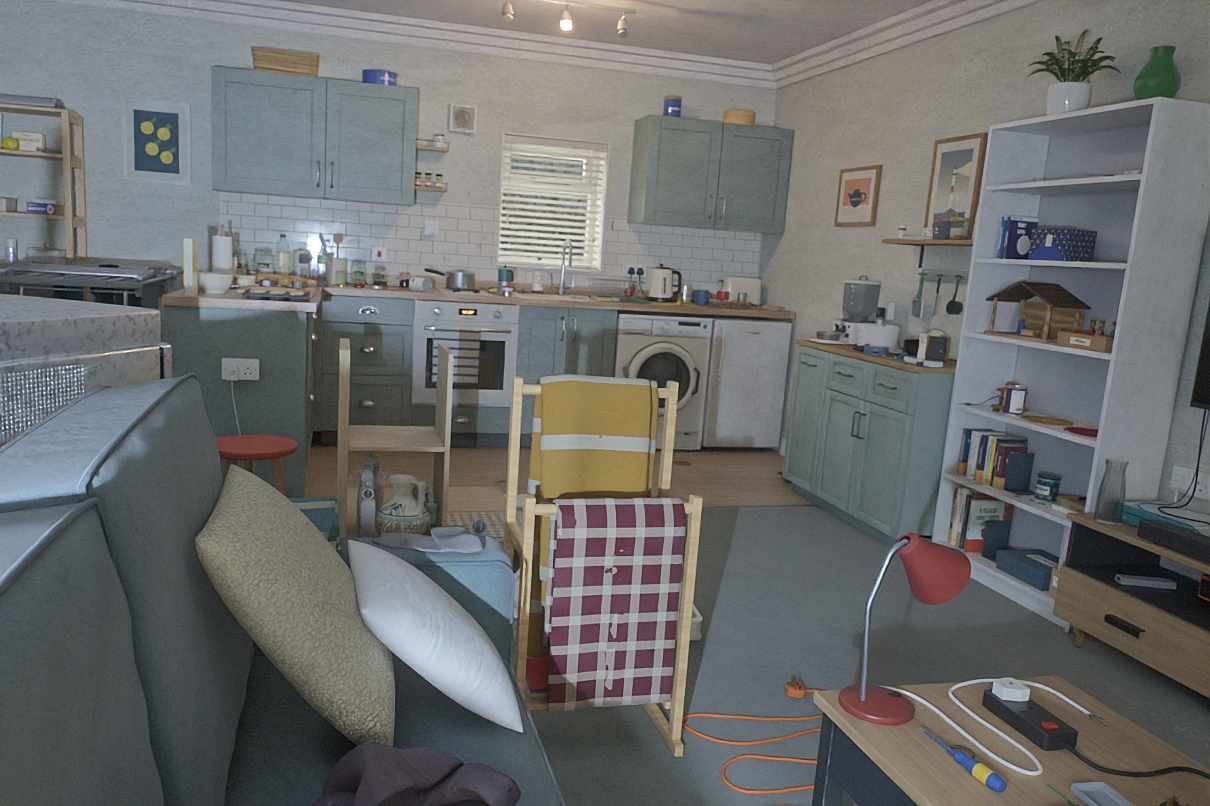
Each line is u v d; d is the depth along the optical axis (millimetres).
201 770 1052
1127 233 3329
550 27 5396
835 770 1678
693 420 5743
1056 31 3710
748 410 5809
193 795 1015
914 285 4601
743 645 2925
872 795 1561
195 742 1059
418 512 3281
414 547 1808
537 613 2399
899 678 2764
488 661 1500
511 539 2213
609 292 5800
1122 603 2846
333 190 5222
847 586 3534
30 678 590
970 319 3775
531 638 2416
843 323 4733
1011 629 3212
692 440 5769
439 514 3402
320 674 1296
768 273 6181
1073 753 1533
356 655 1348
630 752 2252
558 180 6095
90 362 2199
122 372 2304
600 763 2195
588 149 5893
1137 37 3330
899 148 4746
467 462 5116
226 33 5227
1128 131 3332
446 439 3257
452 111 5586
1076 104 3357
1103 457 3105
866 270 5025
